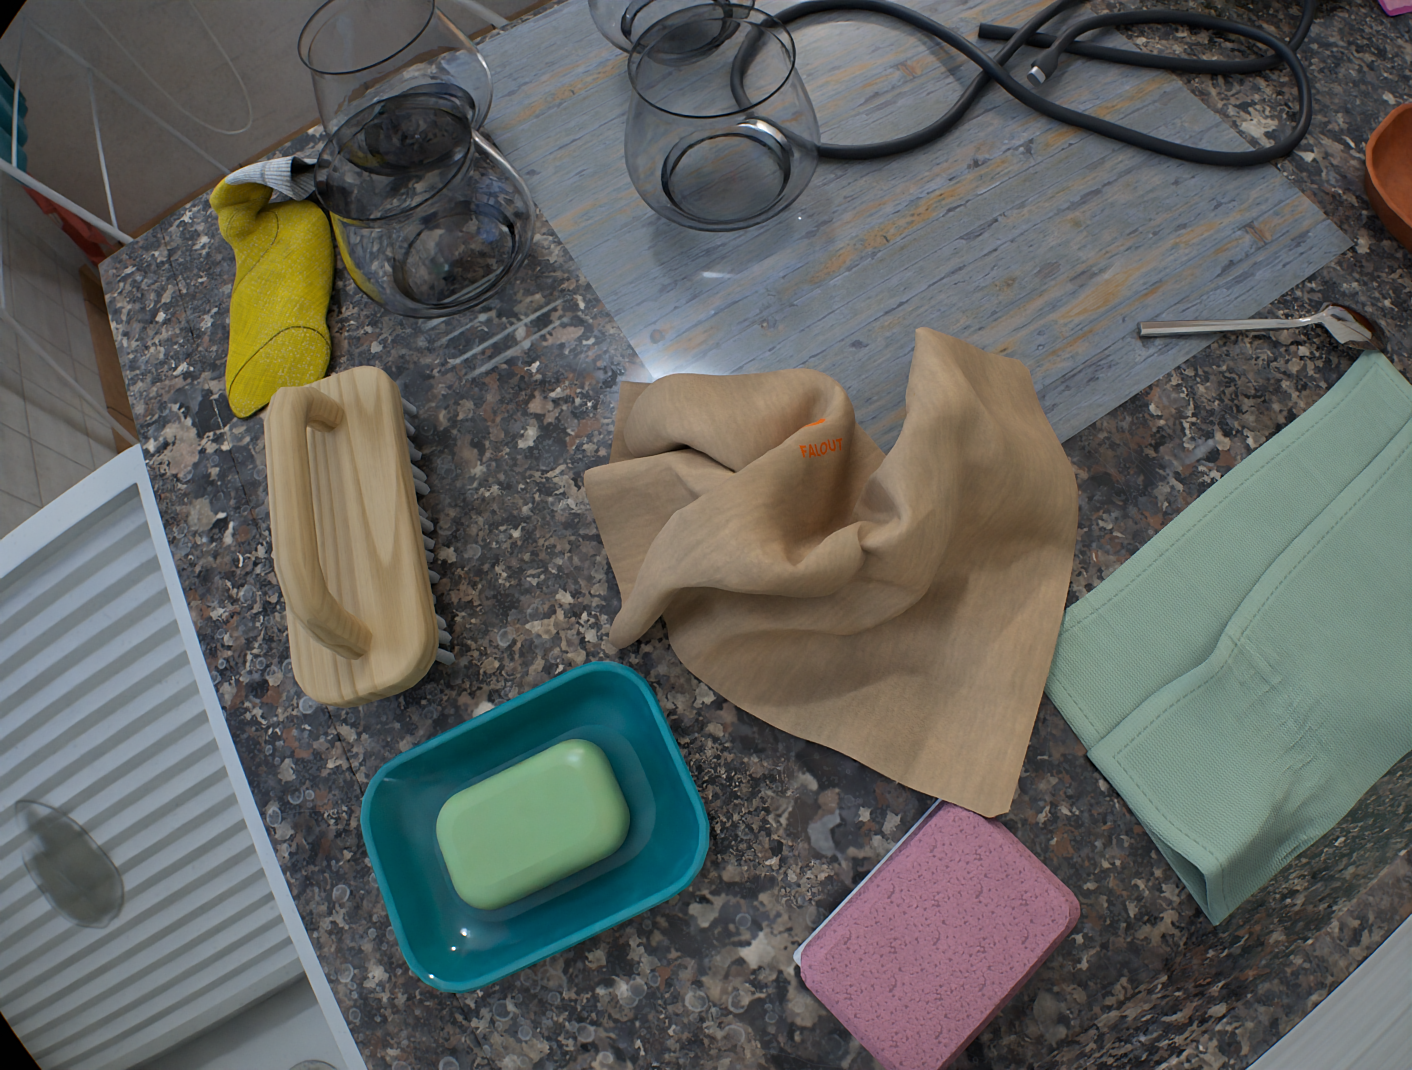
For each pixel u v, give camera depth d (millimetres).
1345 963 215
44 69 1161
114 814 499
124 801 497
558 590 338
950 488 279
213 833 521
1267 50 418
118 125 1353
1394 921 217
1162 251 373
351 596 300
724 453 303
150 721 492
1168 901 279
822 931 275
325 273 397
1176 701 299
